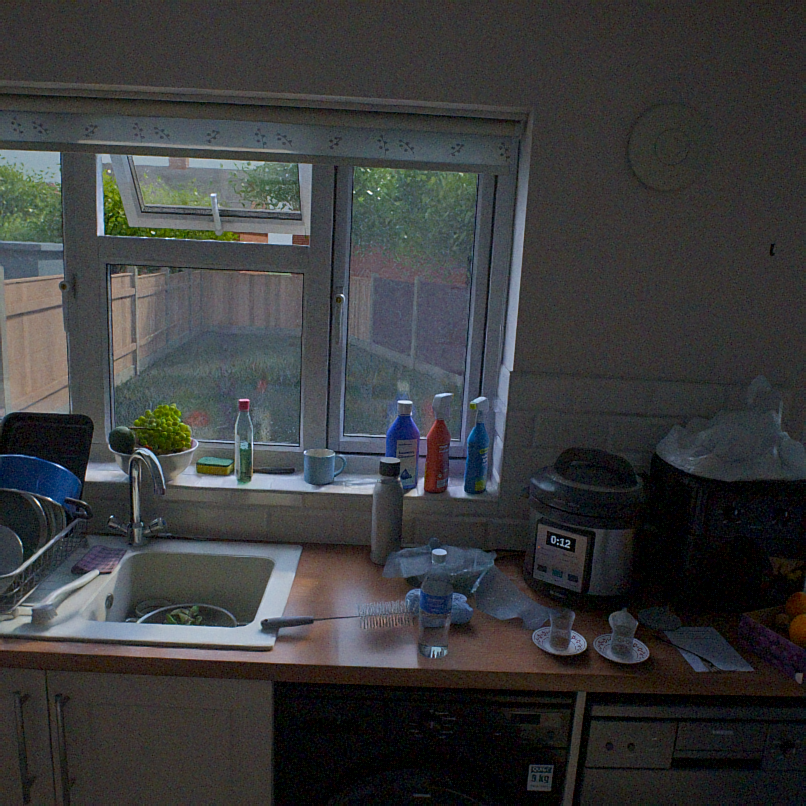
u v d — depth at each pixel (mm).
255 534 1967
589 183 1798
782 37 1732
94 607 1589
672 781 1464
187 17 1699
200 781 1469
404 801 1431
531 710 1442
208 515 1952
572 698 1442
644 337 1882
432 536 1977
